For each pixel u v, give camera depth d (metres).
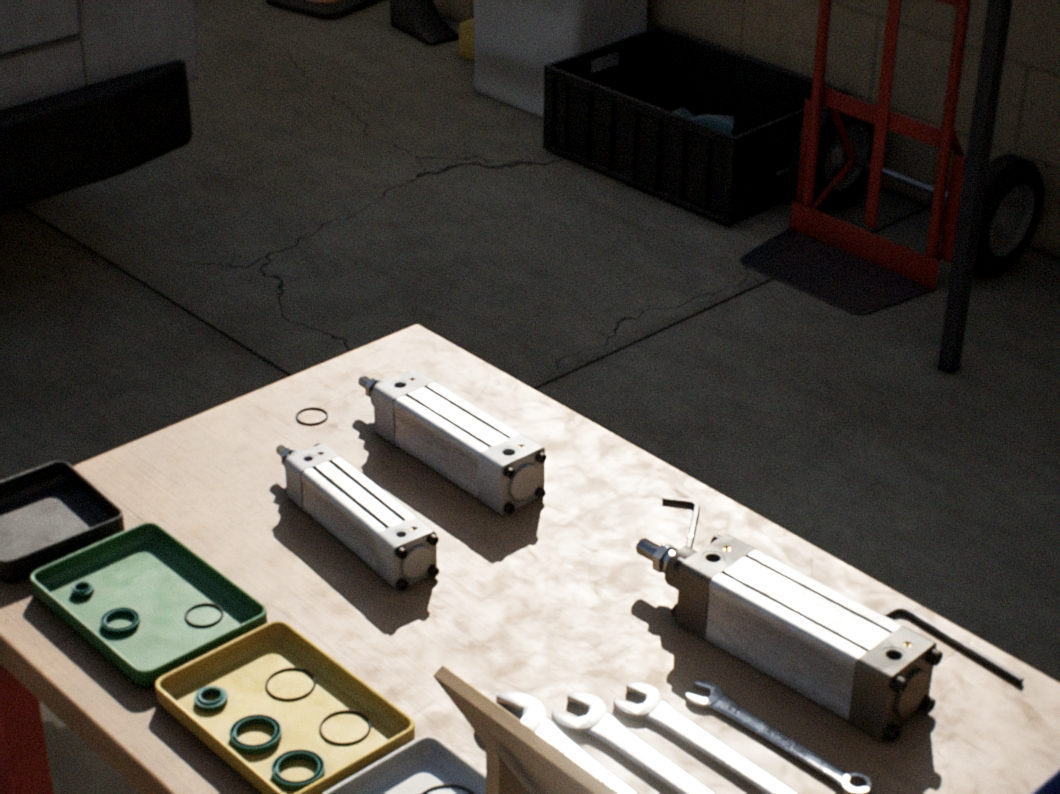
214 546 1.668
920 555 3.179
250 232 4.213
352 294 3.964
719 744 1.439
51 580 1.613
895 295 3.972
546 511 1.719
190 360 3.720
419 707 1.484
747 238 4.210
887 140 4.381
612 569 1.644
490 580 1.628
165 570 1.630
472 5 5.324
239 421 1.848
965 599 3.075
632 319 3.881
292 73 5.041
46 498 1.723
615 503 1.731
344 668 1.493
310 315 3.884
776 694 1.502
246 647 1.532
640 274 4.055
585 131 4.489
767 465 3.413
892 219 4.300
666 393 3.628
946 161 3.873
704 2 4.660
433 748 1.428
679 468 3.402
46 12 3.587
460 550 1.666
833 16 4.373
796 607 1.495
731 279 4.039
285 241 4.176
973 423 3.544
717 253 4.144
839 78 4.424
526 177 4.480
